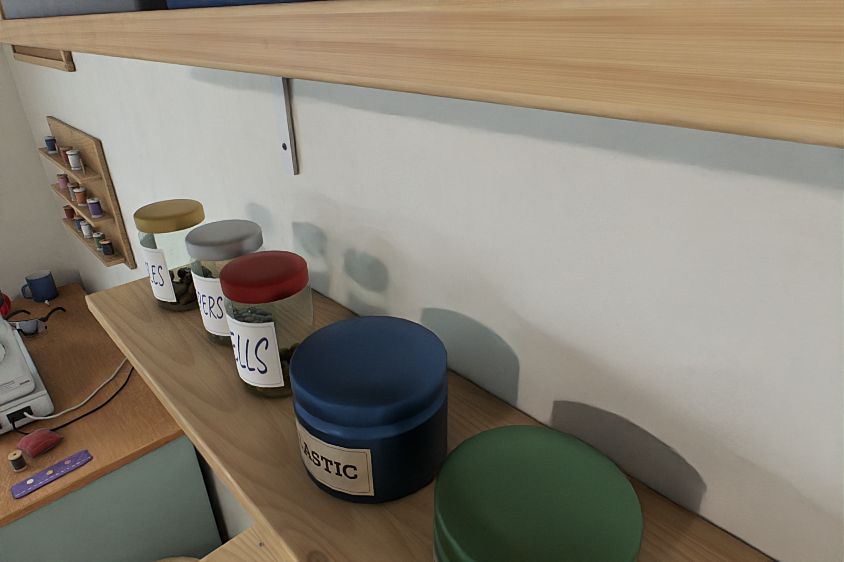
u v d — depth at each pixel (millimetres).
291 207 617
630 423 361
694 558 314
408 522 342
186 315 585
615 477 288
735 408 303
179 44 199
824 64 64
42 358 1593
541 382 411
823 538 290
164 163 899
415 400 325
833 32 62
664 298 313
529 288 389
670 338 319
